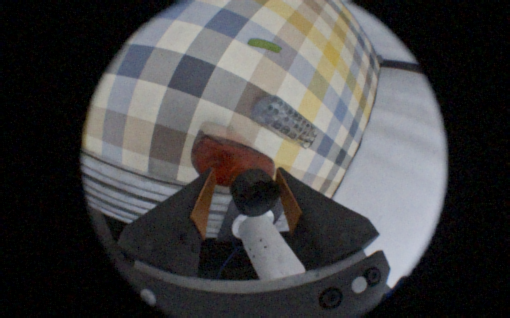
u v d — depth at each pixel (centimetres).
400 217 29.4
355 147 52.9
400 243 24.4
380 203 39.7
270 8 15.3
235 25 15.9
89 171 8.8
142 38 8.1
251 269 241.5
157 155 20.7
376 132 46.4
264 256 21.4
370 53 34.4
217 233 31.3
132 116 15.1
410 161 30.8
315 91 30.8
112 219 74.8
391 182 37.2
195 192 6.3
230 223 30.4
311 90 30.1
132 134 16.3
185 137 22.3
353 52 30.2
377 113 47.0
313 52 25.2
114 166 14.5
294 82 27.2
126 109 13.7
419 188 24.6
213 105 22.3
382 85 43.1
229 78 21.3
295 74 26.4
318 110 33.9
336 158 47.8
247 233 27.3
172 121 19.9
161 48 12.1
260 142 30.1
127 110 13.9
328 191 56.0
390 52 27.5
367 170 48.3
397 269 18.7
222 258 192.3
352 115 42.5
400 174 34.3
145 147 18.8
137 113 15.5
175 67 15.7
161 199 20.5
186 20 10.9
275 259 20.3
